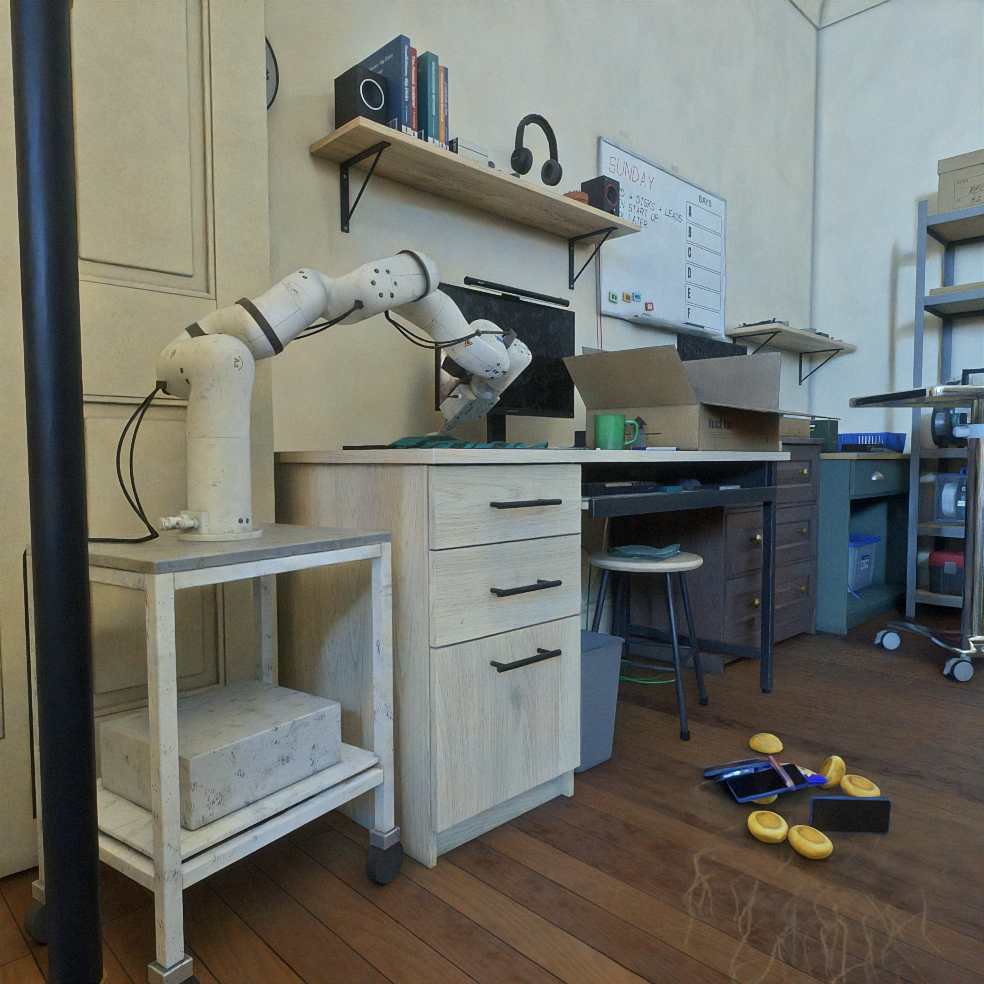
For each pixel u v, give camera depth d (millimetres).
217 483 1085
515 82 2289
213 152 1426
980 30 3346
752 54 3366
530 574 1403
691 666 2502
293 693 1244
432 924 1124
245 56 1461
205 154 1422
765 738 1774
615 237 2483
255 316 1137
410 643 1289
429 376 2091
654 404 1892
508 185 2007
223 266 1448
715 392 2270
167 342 1382
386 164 1861
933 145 3500
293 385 1790
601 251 2606
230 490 1095
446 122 1841
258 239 1495
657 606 2590
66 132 308
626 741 1847
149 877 912
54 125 303
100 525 1322
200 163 1423
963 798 1533
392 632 1326
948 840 1365
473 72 2164
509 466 1350
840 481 2935
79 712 318
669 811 1481
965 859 1301
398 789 1333
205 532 1082
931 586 3214
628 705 2116
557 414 2155
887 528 3674
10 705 1233
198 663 1453
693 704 2122
